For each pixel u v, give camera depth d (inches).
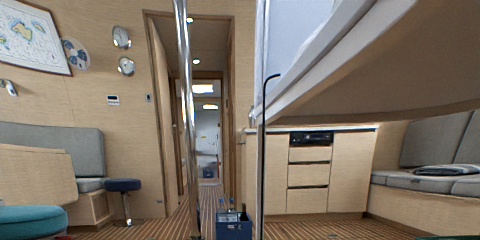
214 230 105.17
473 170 83.90
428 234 88.55
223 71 183.94
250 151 105.30
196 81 204.05
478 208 72.72
